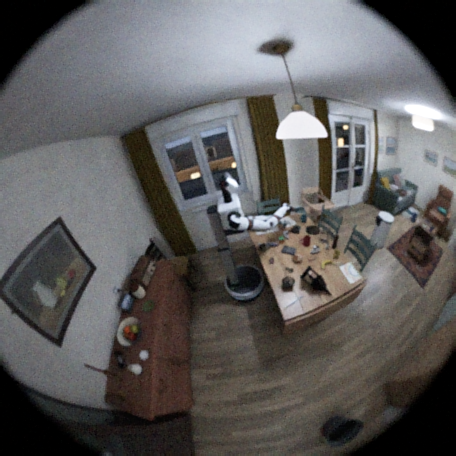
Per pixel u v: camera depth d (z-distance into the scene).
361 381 0.446
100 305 0.866
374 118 1.508
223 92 1.356
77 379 0.260
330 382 0.638
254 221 1.161
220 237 1.409
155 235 2.330
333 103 1.624
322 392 0.581
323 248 1.319
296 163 2.254
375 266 1.475
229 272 1.672
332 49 0.303
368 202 2.650
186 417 0.535
